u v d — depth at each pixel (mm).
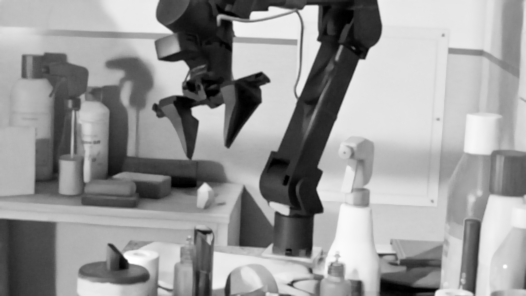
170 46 1491
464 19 2321
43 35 2379
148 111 2389
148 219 2113
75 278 2443
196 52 1510
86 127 2307
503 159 1286
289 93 2365
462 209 1410
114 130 2399
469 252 1365
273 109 2372
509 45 1974
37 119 2298
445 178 2371
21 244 2439
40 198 2156
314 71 1771
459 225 1415
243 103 1540
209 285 1431
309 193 1723
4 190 2151
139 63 2375
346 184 1435
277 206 1760
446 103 2348
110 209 2103
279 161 1757
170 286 1536
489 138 1417
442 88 2342
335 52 1759
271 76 2362
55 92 2395
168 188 2240
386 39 2333
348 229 1469
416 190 2374
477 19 2320
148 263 1444
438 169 2367
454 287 1427
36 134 2302
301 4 1673
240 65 2363
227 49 1586
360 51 1787
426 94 2345
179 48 1484
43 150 2312
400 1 2324
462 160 1442
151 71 2376
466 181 1412
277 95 2367
